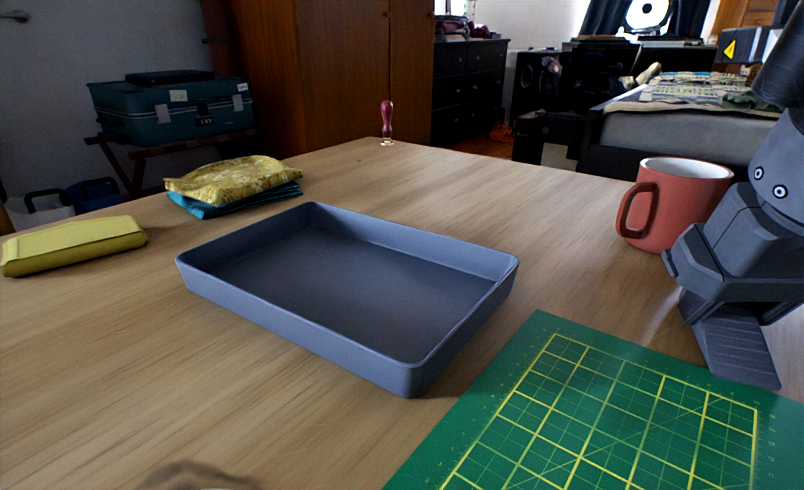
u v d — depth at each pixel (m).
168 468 0.244
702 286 0.289
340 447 0.256
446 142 3.896
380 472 0.242
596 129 2.228
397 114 2.777
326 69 2.243
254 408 0.282
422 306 0.377
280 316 0.328
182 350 0.332
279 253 0.465
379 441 0.260
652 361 0.317
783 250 0.253
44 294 0.402
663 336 0.347
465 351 0.331
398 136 2.849
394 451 0.253
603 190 0.651
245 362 0.320
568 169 3.151
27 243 0.453
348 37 2.294
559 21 4.141
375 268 0.436
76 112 1.971
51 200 1.824
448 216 0.564
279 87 2.266
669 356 0.322
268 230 0.477
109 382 0.303
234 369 0.314
